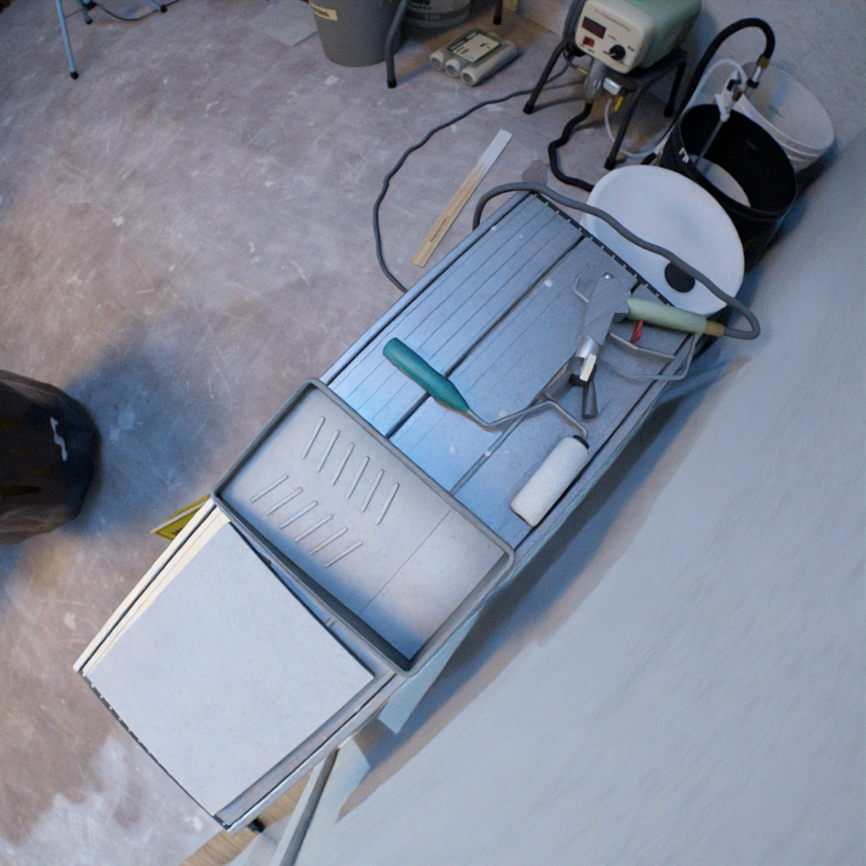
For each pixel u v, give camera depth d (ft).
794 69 2.606
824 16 2.040
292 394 1.545
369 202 3.670
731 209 2.457
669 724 0.787
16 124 4.004
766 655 0.702
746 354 2.019
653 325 1.758
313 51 3.989
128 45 4.136
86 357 3.497
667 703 0.845
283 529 1.572
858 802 0.347
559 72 3.649
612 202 2.348
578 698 1.158
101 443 3.386
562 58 3.964
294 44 3.978
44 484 2.651
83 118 3.945
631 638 1.182
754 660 0.721
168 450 3.375
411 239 3.611
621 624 1.292
